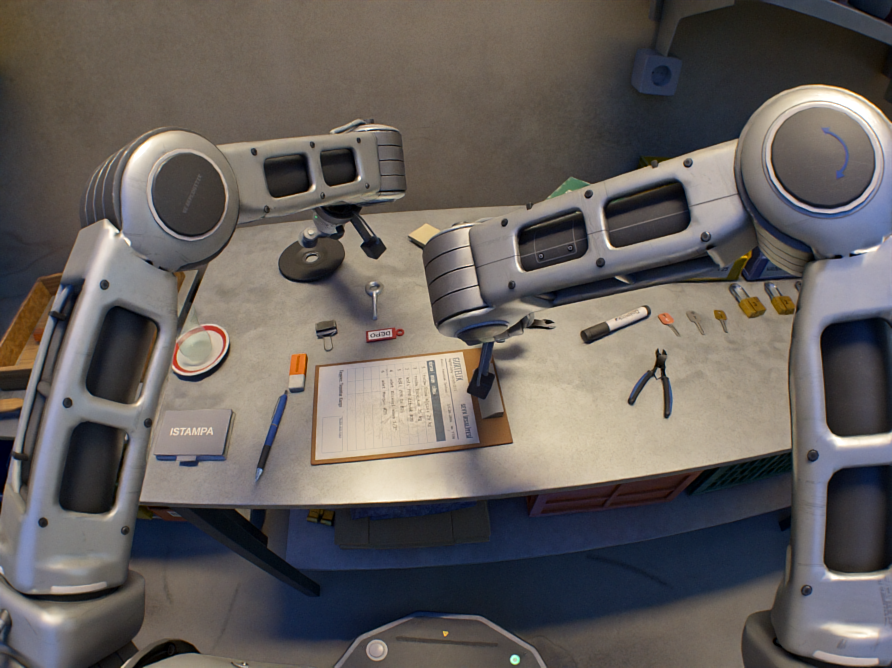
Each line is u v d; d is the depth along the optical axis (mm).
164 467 555
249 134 756
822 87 173
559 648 1070
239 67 658
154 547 1257
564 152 830
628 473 537
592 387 623
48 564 188
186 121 717
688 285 752
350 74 693
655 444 560
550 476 541
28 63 559
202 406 620
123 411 238
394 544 1057
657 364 636
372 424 592
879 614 139
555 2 613
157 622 1100
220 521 685
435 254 352
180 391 637
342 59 671
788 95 184
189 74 652
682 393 609
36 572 181
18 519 185
